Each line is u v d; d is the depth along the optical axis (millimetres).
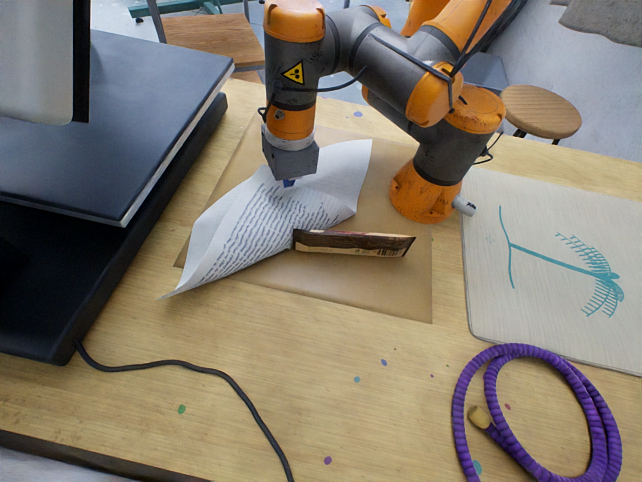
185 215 517
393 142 675
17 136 404
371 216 554
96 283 389
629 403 420
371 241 463
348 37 338
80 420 350
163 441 347
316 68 333
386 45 320
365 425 375
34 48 223
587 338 458
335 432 368
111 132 425
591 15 722
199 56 552
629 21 718
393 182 576
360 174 544
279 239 460
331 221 510
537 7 1918
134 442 344
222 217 484
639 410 416
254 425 364
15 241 408
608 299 504
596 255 553
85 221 435
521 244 550
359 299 464
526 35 1979
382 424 377
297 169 430
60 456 382
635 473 375
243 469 340
